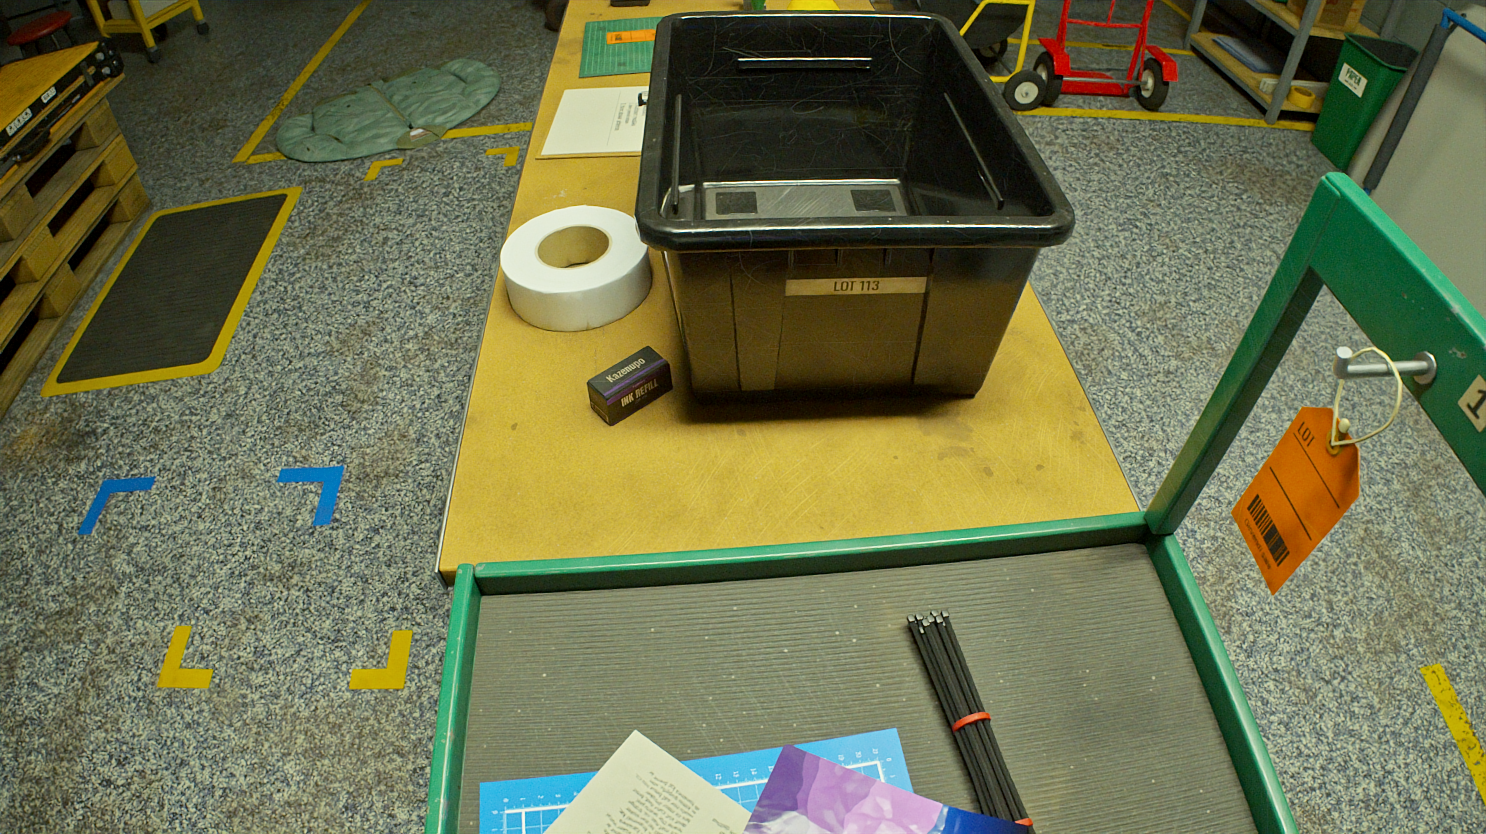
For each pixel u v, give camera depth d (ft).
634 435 2.406
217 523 5.143
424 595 4.825
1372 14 8.866
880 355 2.329
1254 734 1.385
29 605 4.598
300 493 5.340
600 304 2.664
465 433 2.407
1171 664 1.571
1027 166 2.125
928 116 2.987
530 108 9.224
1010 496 2.257
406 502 5.307
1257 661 4.492
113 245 7.449
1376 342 1.016
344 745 4.144
